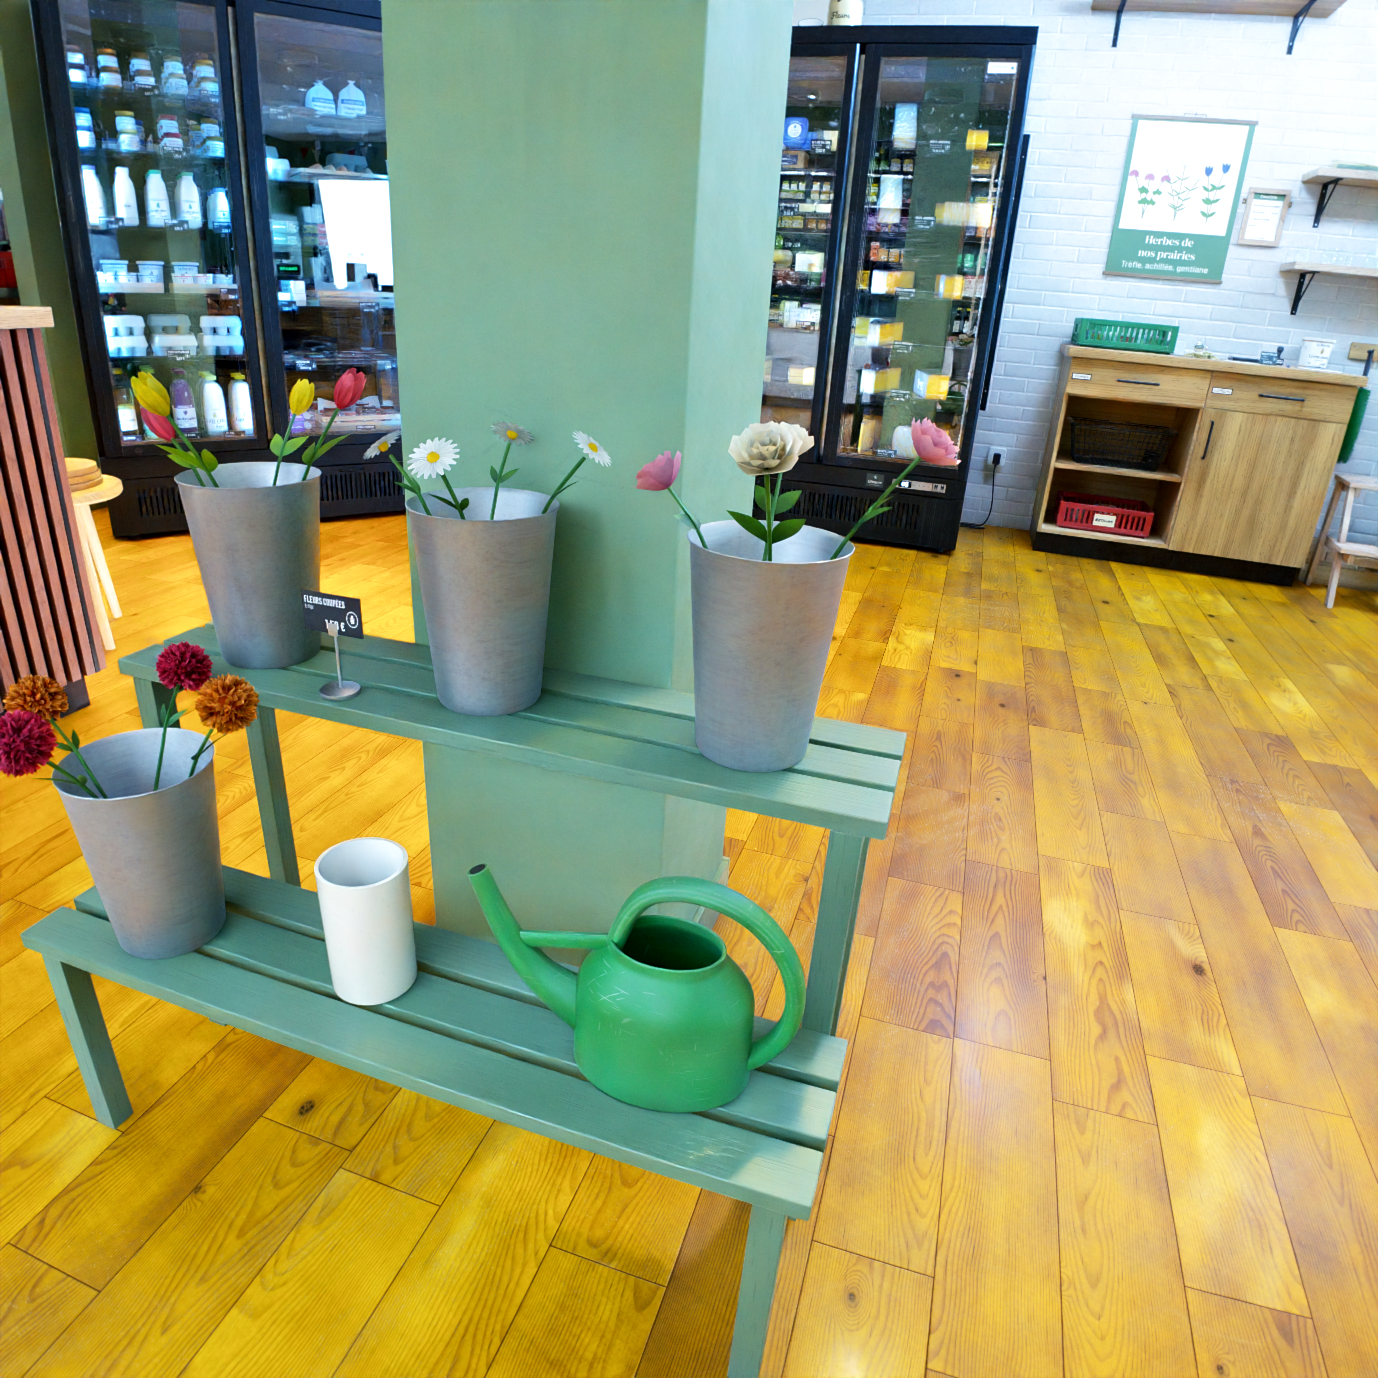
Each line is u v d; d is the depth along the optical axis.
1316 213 3.610
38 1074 1.140
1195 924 1.582
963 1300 0.944
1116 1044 1.306
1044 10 3.649
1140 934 1.550
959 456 3.721
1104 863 1.752
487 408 0.993
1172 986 1.428
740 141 0.939
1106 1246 1.007
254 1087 1.153
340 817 1.759
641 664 1.053
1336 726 2.434
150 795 0.854
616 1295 0.935
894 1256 0.990
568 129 0.855
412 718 0.932
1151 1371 0.876
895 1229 1.021
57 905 1.456
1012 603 3.315
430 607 0.906
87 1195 0.990
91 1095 1.059
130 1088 1.134
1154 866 1.750
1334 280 3.682
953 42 3.172
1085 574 3.762
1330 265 3.497
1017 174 3.341
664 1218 1.022
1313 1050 1.303
